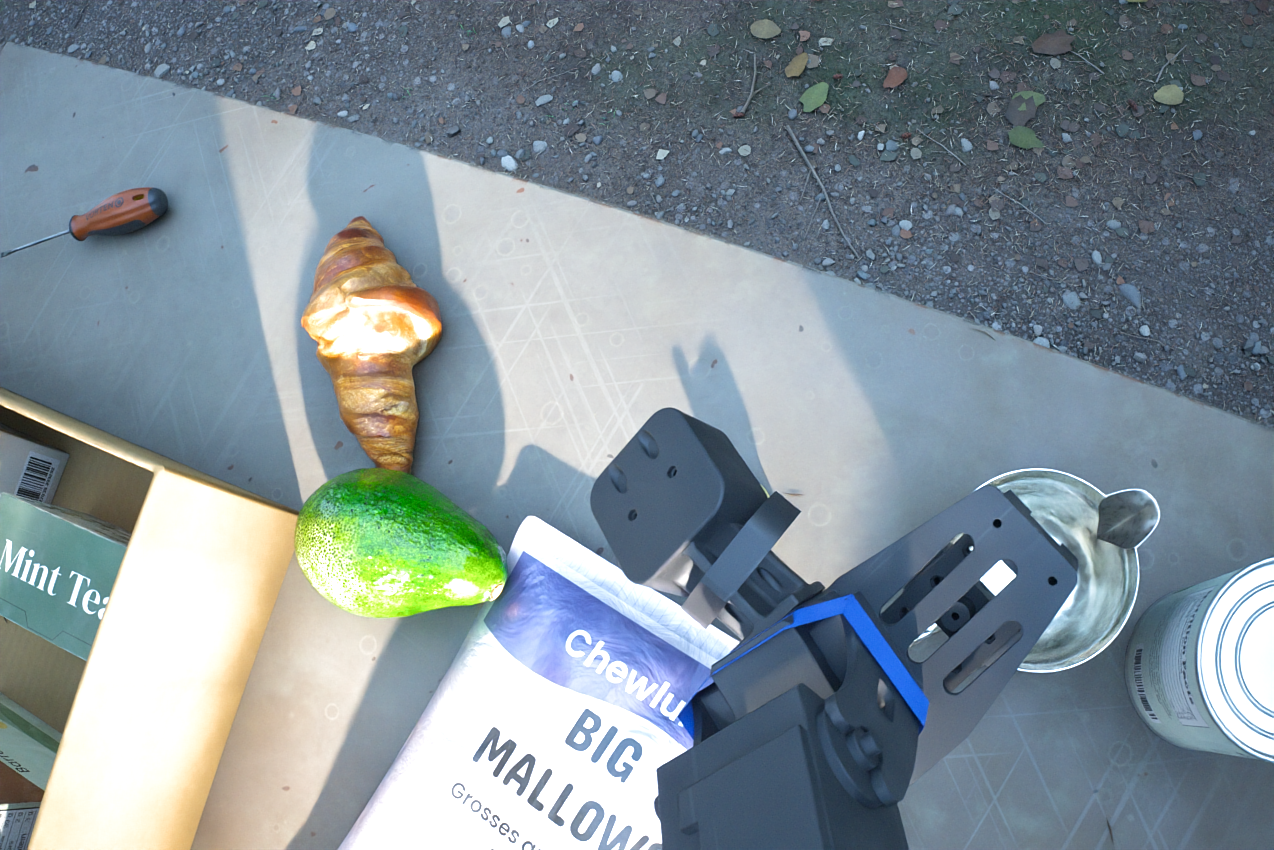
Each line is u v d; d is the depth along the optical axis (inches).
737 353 20.72
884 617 13.27
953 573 12.30
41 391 25.07
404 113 70.57
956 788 17.67
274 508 20.91
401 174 23.81
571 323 21.77
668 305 21.34
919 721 10.52
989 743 17.73
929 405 19.52
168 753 19.42
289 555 21.87
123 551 19.50
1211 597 13.70
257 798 20.85
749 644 10.70
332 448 22.45
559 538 19.91
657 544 12.57
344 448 22.37
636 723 17.77
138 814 18.90
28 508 20.40
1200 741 14.70
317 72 73.66
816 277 20.71
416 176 23.69
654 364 21.09
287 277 23.90
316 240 23.95
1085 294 55.98
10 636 23.25
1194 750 16.66
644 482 13.04
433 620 20.89
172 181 25.64
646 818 17.02
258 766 21.03
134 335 24.68
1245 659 13.24
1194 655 13.40
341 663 21.14
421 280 22.94
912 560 12.53
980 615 12.14
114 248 25.59
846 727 8.71
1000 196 58.65
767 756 8.51
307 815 20.49
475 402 21.86
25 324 25.80
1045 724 17.56
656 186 64.26
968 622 12.21
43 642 22.95
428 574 18.57
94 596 19.43
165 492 17.58
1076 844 16.90
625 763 17.43
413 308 20.91
